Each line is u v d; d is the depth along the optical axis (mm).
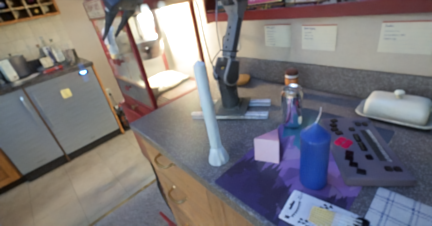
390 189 463
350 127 611
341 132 598
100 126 2516
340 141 570
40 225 1724
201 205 787
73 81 2226
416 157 522
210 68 1379
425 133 583
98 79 2370
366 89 757
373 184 471
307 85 915
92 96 2379
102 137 2589
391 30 653
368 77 736
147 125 892
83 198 1895
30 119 2068
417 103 598
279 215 456
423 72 643
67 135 2314
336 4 616
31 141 2117
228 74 749
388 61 693
